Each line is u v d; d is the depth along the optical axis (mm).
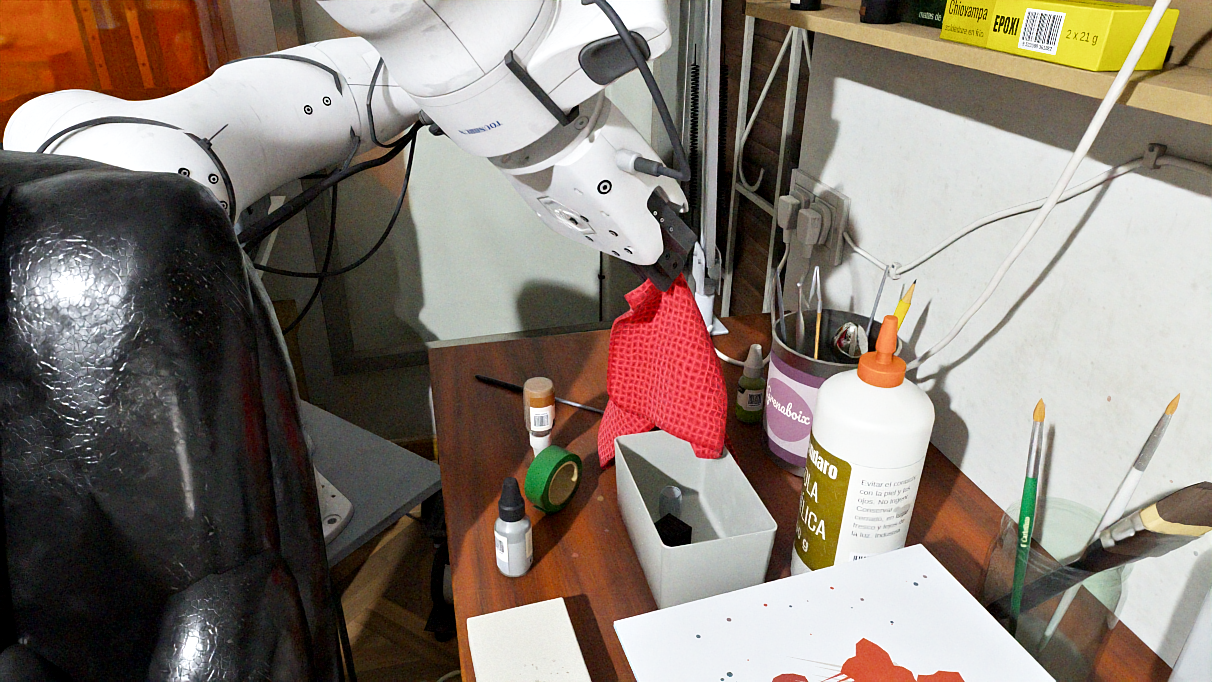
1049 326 557
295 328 1575
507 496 522
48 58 1281
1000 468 621
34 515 376
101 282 369
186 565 387
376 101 739
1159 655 497
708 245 842
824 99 821
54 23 1400
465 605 525
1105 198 500
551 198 452
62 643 388
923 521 606
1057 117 530
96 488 376
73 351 369
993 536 591
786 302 957
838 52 785
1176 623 483
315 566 460
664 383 574
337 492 782
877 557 448
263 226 646
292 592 418
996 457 624
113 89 1192
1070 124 520
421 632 1510
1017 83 561
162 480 382
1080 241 523
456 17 328
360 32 333
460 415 731
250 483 402
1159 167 460
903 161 701
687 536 559
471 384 781
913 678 375
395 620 1535
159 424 379
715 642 393
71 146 562
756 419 721
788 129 1357
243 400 401
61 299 367
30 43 1405
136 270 372
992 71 475
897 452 458
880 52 717
